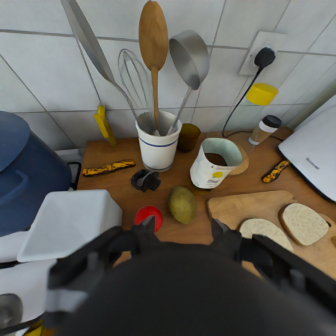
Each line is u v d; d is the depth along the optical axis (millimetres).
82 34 137
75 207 185
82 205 187
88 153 398
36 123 347
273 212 320
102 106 339
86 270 66
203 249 62
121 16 220
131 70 290
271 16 261
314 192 389
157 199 331
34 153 238
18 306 234
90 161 381
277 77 380
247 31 274
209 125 492
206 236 290
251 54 306
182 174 384
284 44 310
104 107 345
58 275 55
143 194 335
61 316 54
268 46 299
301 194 381
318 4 261
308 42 317
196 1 224
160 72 305
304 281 54
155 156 308
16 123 239
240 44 291
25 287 251
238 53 305
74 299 53
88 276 62
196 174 281
